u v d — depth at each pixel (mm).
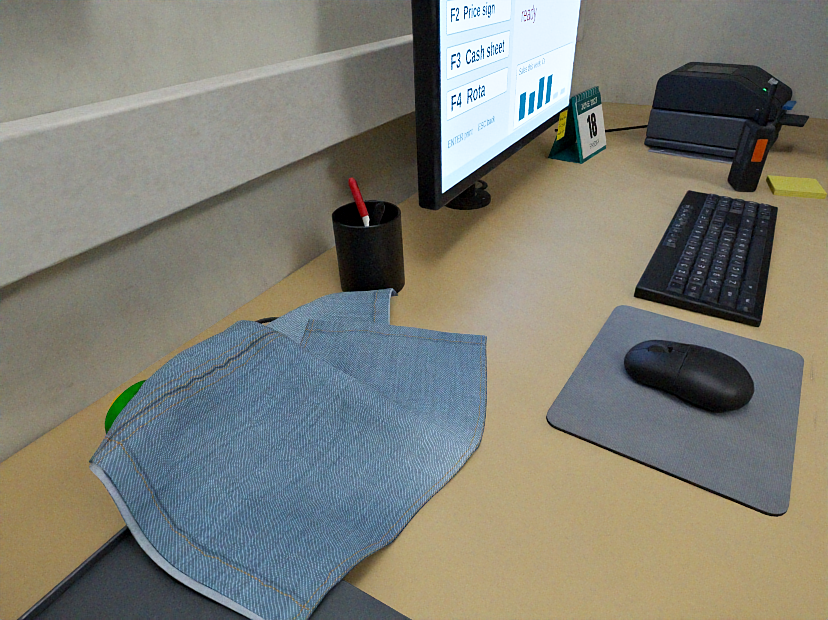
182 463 359
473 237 803
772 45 1294
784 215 834
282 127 585
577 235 797
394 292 640
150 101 449
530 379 525
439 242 792
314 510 386
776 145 1139
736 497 399
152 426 344
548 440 457
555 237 794
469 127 661
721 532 379
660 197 913
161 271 551
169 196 485
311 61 612
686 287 630
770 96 838
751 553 365
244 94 529
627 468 430
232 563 327
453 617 336
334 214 639
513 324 606
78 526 400
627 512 395
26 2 394
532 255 747
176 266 565
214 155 516
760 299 613
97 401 518
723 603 338
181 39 506
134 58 473
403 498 409
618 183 976
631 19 1413
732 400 456
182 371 385
